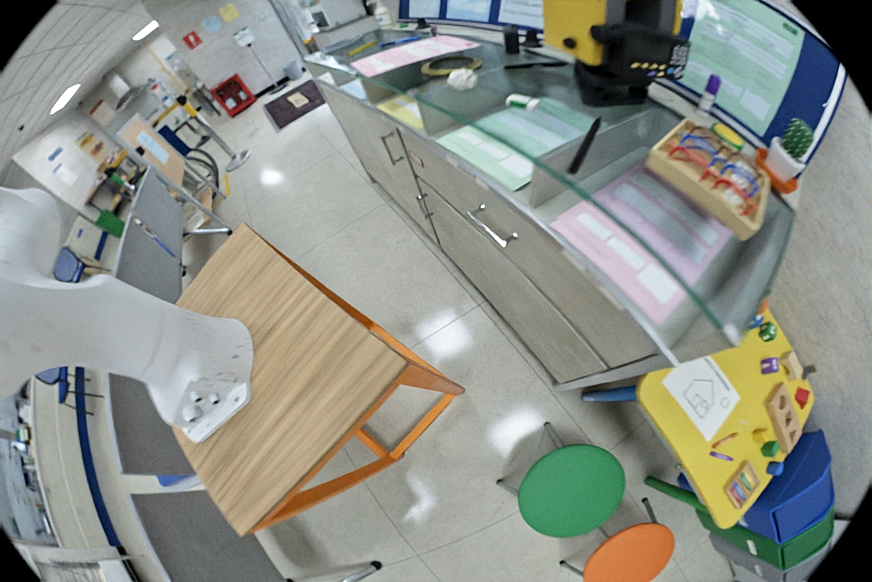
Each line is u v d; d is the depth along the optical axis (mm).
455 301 1167
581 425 869
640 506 668
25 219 73
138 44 2051
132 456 368
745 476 281
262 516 258
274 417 310
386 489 918
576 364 613
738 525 301
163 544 264
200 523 416
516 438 907
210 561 336
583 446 624
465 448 931
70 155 2082
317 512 915
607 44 203
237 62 2476
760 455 289
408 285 1244
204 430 313
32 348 74
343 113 944
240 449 301
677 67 196
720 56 170
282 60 2833
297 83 2957
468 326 1114
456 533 796
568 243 362
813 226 204
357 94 680
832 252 167
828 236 168
